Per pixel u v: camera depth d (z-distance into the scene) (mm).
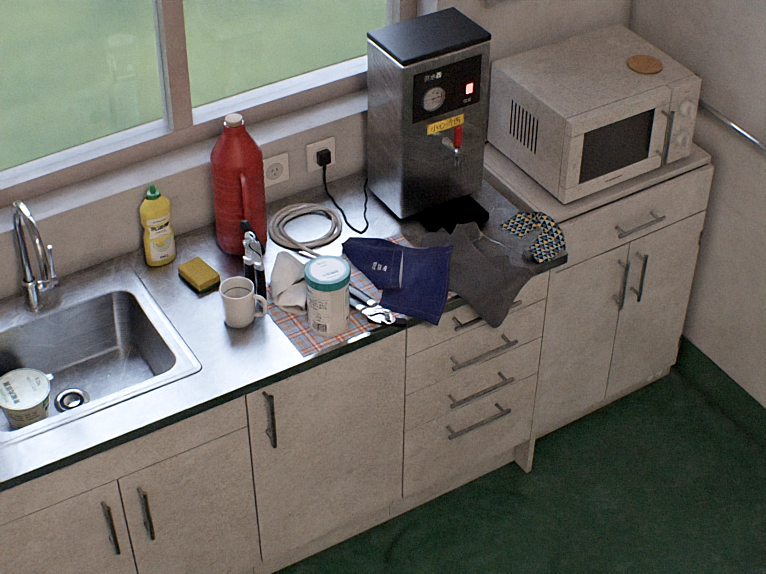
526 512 3729
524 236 3341
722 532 3652
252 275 3105
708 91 3602
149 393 2898
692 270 3870
